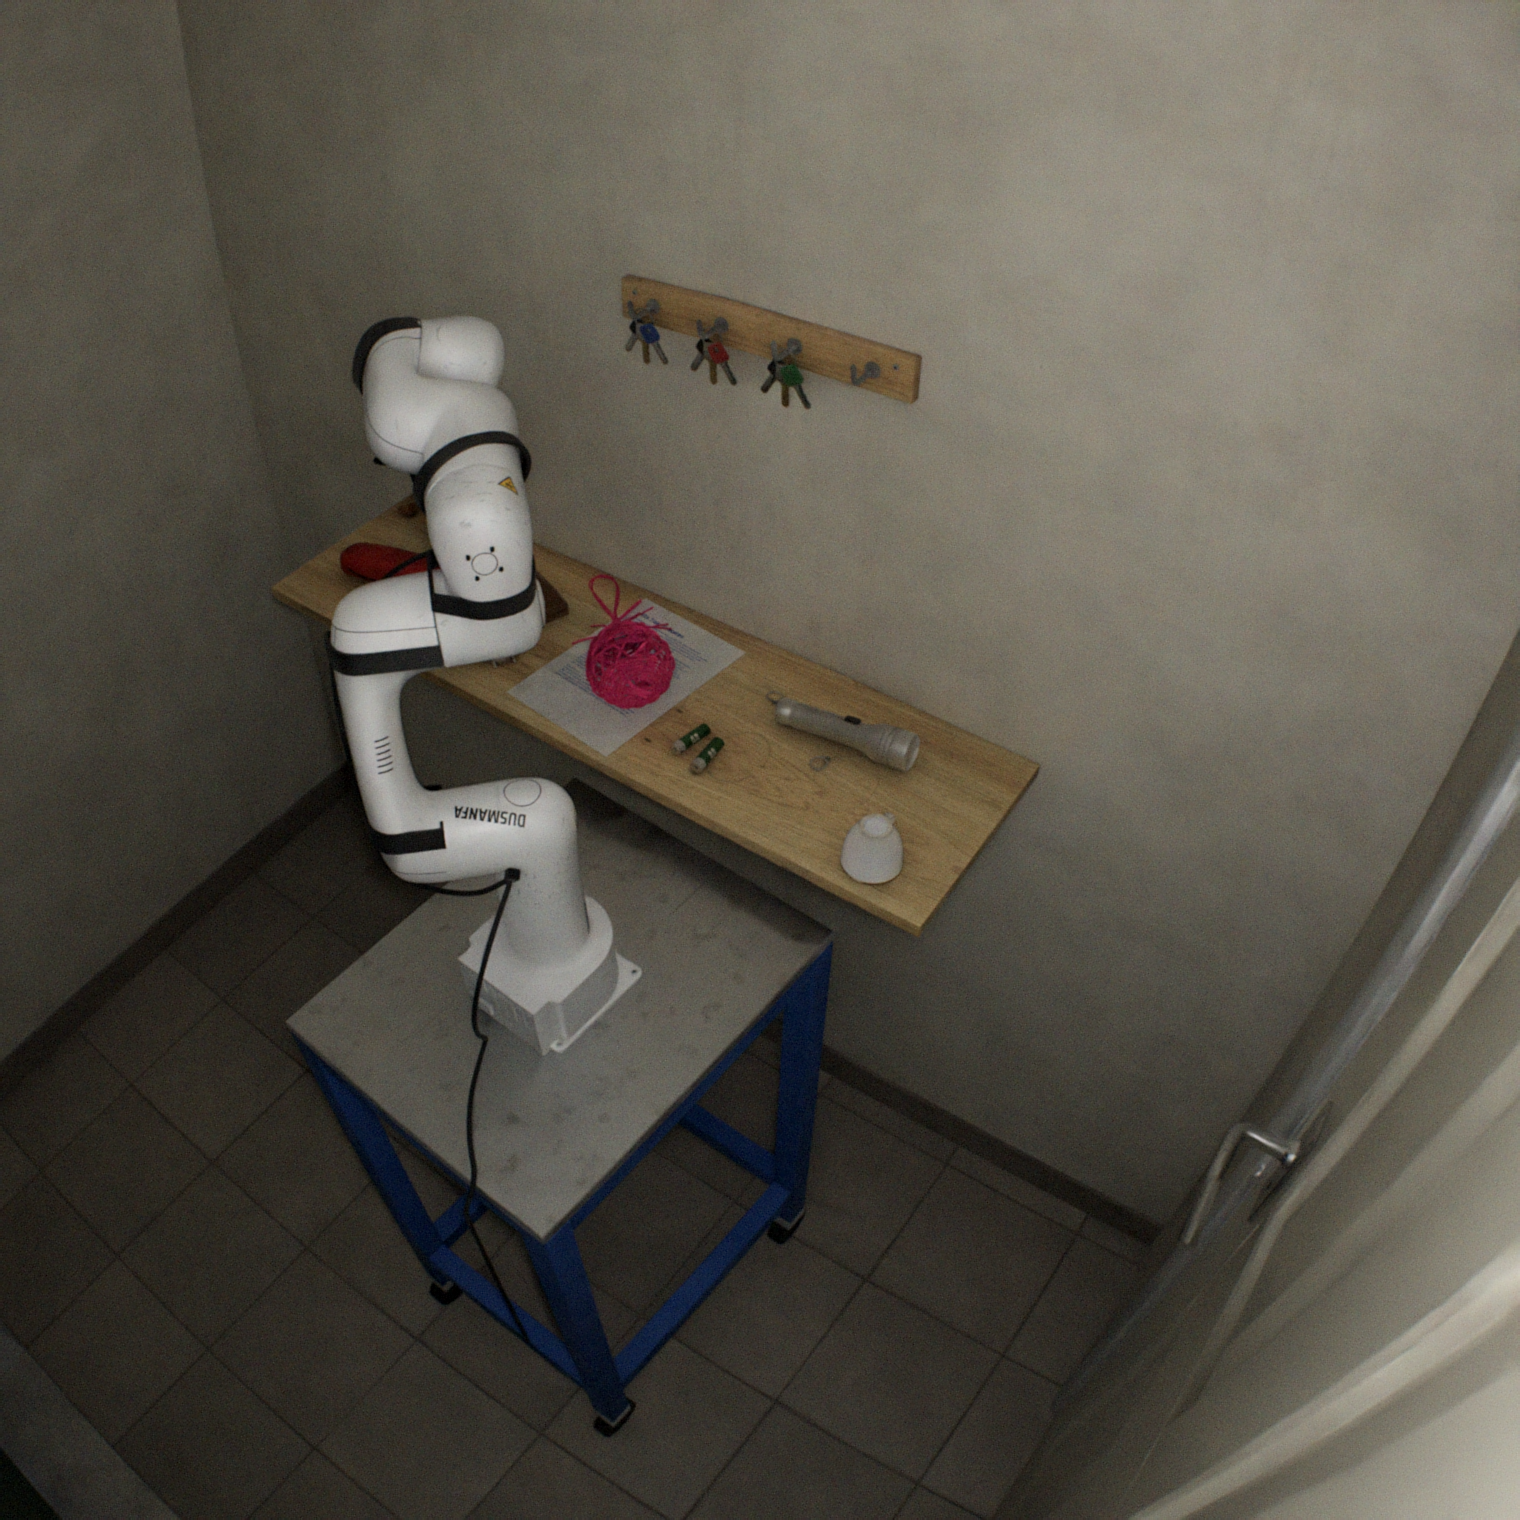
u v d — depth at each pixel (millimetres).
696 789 1340
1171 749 1246
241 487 1953
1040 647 1270
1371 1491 313
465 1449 1605
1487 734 879
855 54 953
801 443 1288
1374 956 1006
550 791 1053
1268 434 966
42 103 1282
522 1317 1568
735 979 1255
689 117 1093
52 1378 1609
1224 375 957
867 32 931
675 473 1427
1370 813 1132
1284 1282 669
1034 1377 1693
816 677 1469
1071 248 966
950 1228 1880
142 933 2172
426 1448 1602
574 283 1323
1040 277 1003
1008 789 1343
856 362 1160
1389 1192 540
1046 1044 1687
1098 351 1017
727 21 995
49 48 1241
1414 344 832
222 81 1422
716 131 1088
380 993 1234
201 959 2226
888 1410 1664
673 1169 1956
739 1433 1640
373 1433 1612
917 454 1209
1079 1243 1853
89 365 1579
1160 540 1101
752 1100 2050
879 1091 2022
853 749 1385
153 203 1530
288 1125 1986
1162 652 1179
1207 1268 1030
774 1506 1558
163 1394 1620
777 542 1402
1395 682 1030
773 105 1034
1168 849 1332
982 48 885
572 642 1419
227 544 1983
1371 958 1020
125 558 1804
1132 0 784
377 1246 1837
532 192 1267
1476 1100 468
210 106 1470
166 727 2036
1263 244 860
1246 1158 1084
